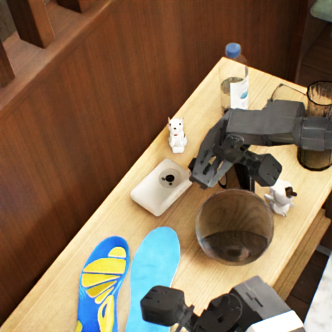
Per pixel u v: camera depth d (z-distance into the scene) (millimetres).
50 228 1342
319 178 1374
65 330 1221
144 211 1366
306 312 1786
